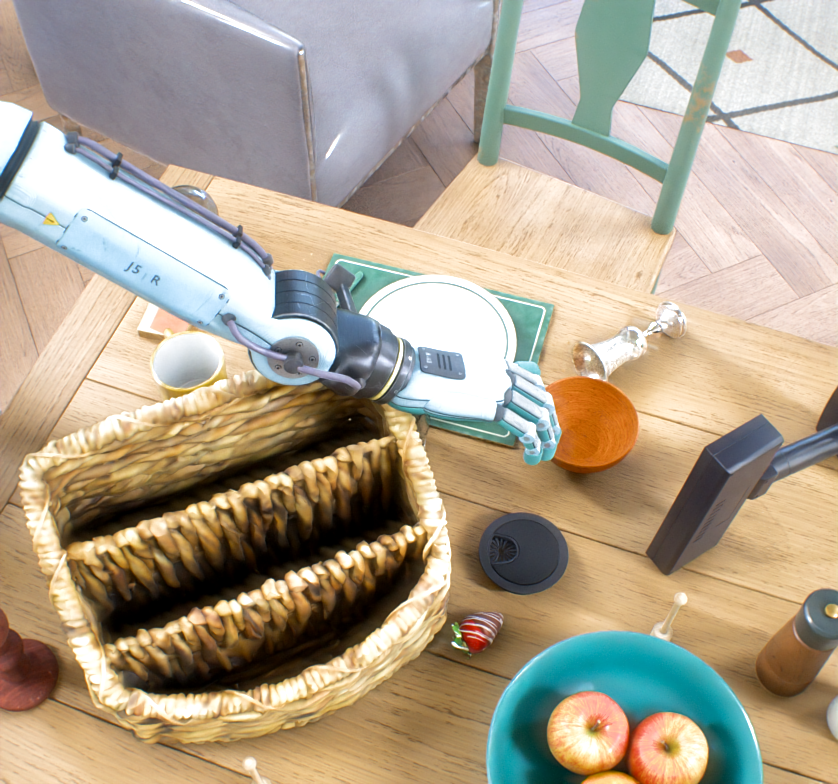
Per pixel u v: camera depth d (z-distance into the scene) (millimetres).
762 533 1178
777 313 2308
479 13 2206
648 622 1120
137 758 1037
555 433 996
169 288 810
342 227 1424
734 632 1114
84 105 2120
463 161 2554
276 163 1907
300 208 1442
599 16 1655
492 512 1191
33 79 2721
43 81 2144
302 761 1038
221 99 1852
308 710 1005
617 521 1186
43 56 2072
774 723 1060
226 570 1076
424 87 2129
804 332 2280
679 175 1725
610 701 977
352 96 2002
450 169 2539
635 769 959
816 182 2531
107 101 2059
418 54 2098
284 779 1029
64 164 756
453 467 1223
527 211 1845
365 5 2101
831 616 957
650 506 1197
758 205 2485
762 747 1046
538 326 1328
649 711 1043
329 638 1088
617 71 1700
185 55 1818
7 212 754
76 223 766
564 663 1034
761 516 1190
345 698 1035
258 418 1023
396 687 1081
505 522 1161
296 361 851
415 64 2094
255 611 990
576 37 1697
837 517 1189
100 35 1911
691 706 1029
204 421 1002
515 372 972
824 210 2480
